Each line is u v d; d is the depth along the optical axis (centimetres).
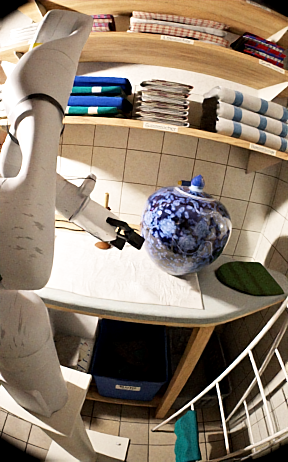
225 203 109.2
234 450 68.4
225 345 130.4
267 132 70.0
